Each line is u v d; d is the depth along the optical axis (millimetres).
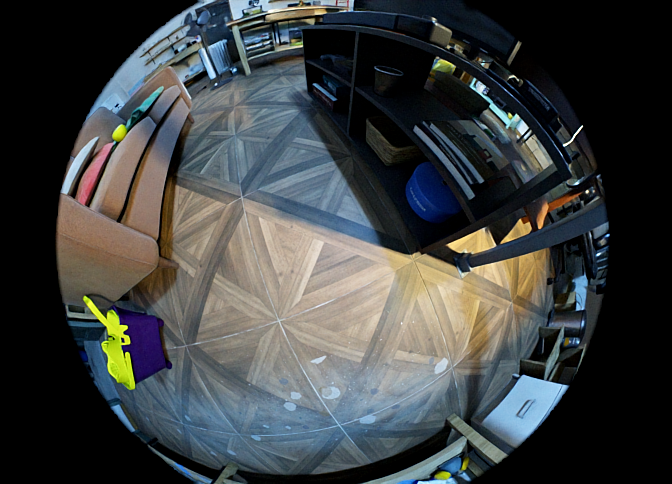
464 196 252
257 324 448
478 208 246
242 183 584
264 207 553
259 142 650
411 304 469
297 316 460
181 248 509
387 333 446
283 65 1072
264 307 464
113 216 172
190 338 413
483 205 249
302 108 731
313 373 409
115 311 187
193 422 263
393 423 335
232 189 577
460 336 429
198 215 548
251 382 387
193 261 496
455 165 246
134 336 225
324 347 435
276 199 562
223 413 323
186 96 535
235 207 555
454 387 365
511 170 364
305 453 280
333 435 324
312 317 460
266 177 589
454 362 400
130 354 168
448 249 518
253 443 279
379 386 393
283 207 553
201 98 957
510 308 440
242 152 635
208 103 874
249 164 612
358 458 268
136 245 249
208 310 451
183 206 562
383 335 444
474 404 313
